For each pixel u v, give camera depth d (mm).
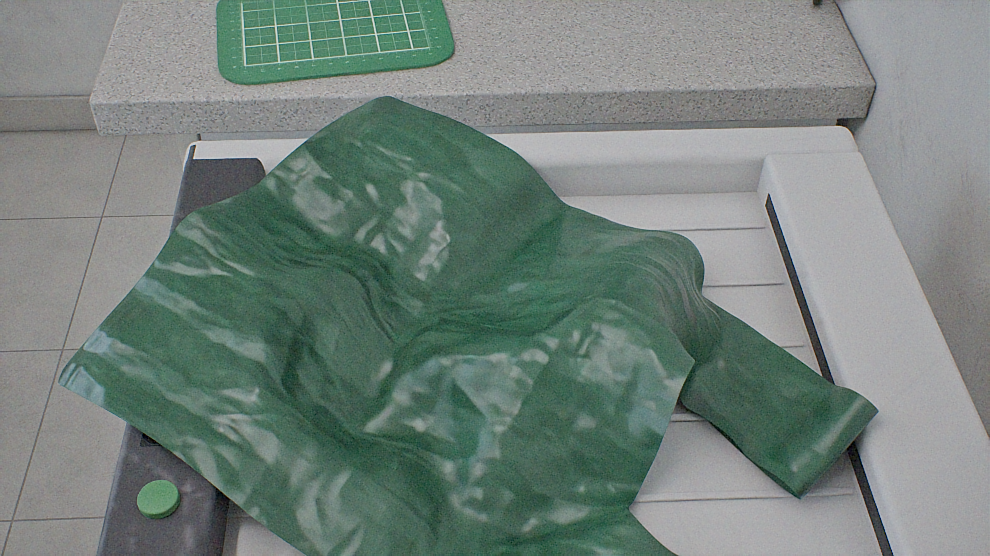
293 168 637
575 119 832
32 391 1774
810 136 668
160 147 2213
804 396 544
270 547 502
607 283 547
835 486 527
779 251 636
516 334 546
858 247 603
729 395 561
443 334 567
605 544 478
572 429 522
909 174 771
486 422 526
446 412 541
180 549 467
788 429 532
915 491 492
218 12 878
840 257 597
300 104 810
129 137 2235
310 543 486
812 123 870
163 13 882
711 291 618
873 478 504
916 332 559
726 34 866
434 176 639
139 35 859
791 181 642
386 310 595
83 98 2195
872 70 832
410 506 500
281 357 536
